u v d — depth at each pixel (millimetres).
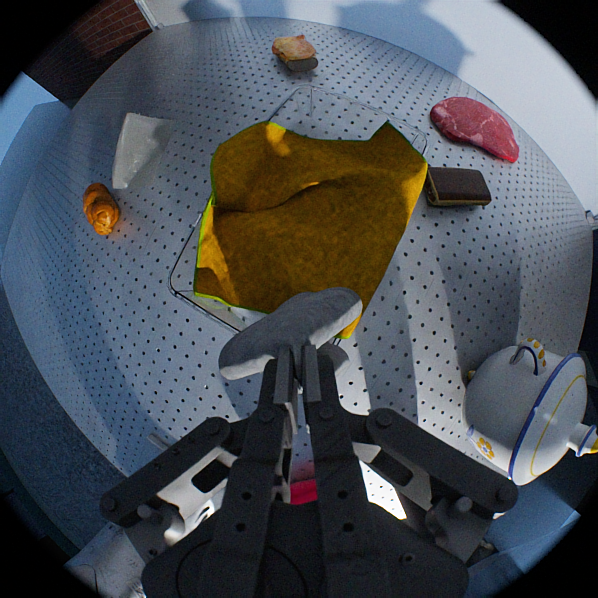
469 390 262
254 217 295
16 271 367
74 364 340
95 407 336
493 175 304
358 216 273
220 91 333
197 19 349
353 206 277
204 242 279
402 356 310
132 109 346
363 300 240
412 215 312
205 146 330
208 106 333
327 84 322
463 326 305
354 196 275
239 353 127
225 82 333
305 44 289
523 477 121
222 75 334
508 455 147
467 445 299
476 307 304
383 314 312
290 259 280
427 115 312
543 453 107
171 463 53
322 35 326
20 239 368
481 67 228
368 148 310
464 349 304
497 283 302
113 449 333
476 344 303
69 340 341
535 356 162
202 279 308
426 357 308
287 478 65
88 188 292
